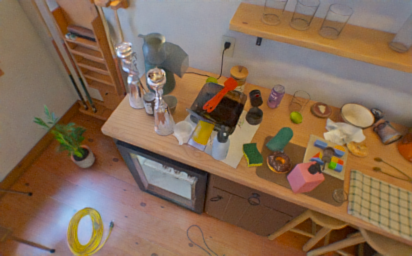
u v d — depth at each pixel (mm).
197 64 1367
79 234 1683
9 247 1625
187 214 1781
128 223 1734
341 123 1108
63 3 1356
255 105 1208
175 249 1640
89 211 1763
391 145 1100
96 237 1660
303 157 1046
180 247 1648
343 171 1000
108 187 1892
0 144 1699
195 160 1032
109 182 1917
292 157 1045
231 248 1651
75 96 2260
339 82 1122
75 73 1940
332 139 1089
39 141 2004
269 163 992
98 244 1643
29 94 1795
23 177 1926
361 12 869
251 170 1009
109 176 1947
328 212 924
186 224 1739
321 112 1178
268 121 1168
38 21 1595
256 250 1647
